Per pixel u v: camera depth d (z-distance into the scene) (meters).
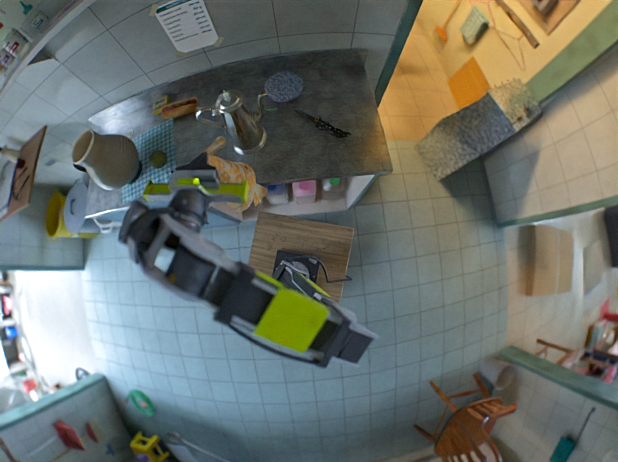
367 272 1.451
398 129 1.571
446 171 1.359
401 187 1.515
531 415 0.722
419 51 1.685
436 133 1.247
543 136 0.843
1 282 1.289
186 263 0.229
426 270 1.440
